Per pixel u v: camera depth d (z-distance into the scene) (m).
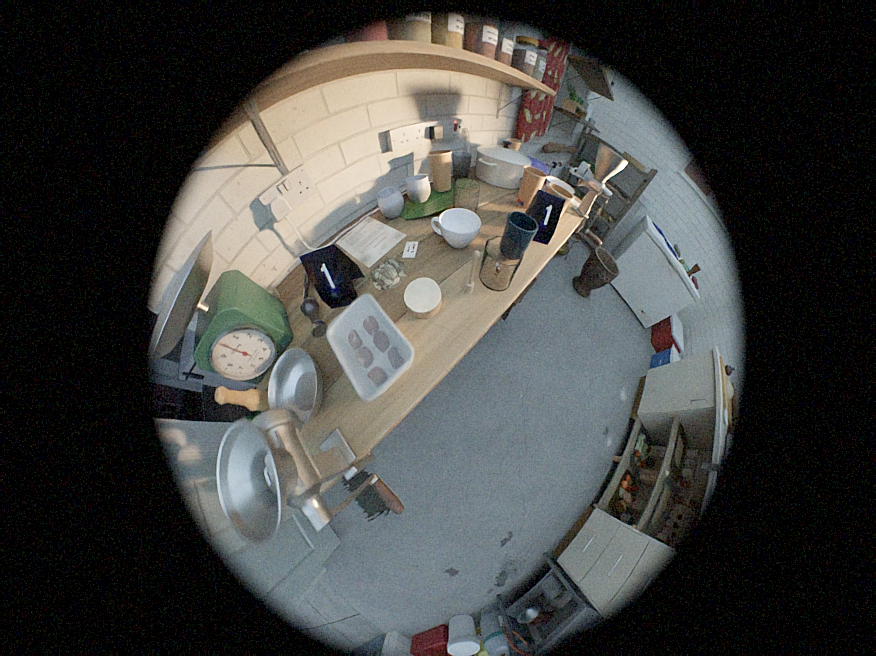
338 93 0.142
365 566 0.670
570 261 1.587
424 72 0.187
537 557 0.698
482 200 0.497
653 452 0.735
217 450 0.367
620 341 1.278
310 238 0.393
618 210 1.189
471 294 0.364
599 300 1.429
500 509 0.875
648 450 0.758
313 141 0.201
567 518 0.797
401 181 0.484
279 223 0.282
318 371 0.270
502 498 0.903
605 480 0.865
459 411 1.104
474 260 0.279
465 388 1.154
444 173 0.439
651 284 1.011
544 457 0.986
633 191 0.884
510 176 0.487
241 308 0.177
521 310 1.353
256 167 0.142
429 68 0.173
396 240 0.420
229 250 0.197
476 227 0.381
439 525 0.840
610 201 1.206
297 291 0.374
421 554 0.750
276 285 0.384
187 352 0.319
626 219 1.167
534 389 1.148
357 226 0.451
